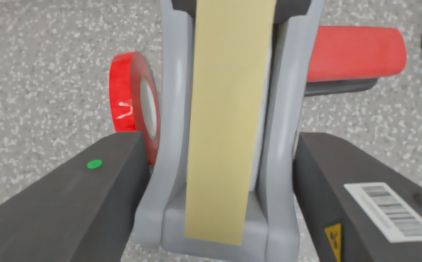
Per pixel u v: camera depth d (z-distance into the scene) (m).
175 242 0.086
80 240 0.055
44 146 0.216
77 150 0.214
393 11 0.211
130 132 0.099
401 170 0.199
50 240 0.056
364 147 0.202
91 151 0.088
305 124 0.206
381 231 0.055
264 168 0.102
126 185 0.082
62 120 0.217
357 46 0.158
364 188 0.067
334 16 0.213
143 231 0.086
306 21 0.084
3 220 0.062
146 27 0.221
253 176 0.113
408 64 0.206
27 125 0.218
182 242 0.086
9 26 0.228
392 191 0.065
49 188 0.071
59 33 0.225
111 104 0.135
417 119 0.202
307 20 0.084
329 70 0.156
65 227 0.059
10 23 0.228
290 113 0.096
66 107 0.218
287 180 0.097
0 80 0.224
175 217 0.085
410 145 0.200
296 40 0.088
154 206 0.087
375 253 0.050
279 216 0.085
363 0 0.213
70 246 0.054
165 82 0.101
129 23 0.222
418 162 0.199
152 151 0.166
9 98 0.221
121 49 0.220
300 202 0.093
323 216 0.073
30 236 0.057
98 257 0.063
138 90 0.150
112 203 0.072
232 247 0.083
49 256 0.052
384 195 0.064
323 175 0.073
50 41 0.225
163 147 0.106
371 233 0.055
